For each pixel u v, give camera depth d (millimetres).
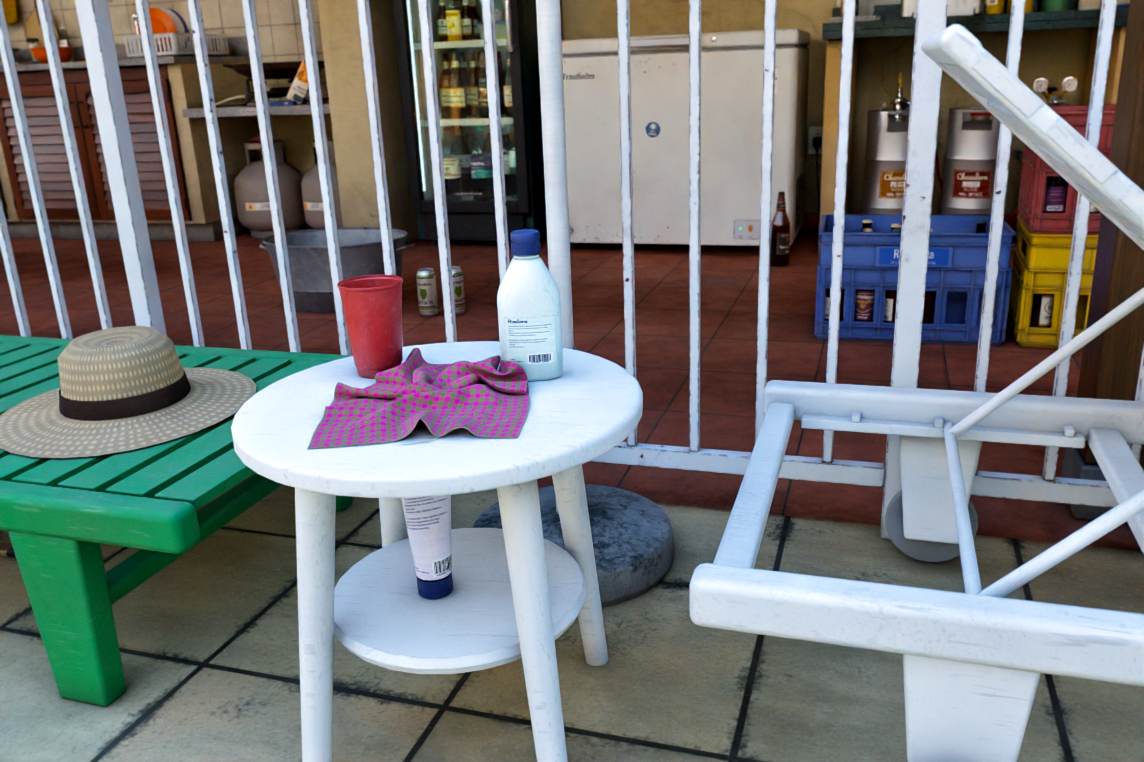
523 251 1050
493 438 930
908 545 1515
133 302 1931
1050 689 1208
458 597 1113
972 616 846
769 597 898
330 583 1022
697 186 1525
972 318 2626
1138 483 1149
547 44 1316
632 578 1439
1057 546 887
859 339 2728
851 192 4393
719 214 3945
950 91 4138
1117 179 744
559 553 1205
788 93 3717
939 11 1335
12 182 5075
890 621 867
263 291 3681
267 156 1746
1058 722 1148
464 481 860
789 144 3776
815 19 4211
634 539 1490
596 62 3903
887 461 1559
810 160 4403
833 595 883
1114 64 3459
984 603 858
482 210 4290
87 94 4757
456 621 1065
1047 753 1098
